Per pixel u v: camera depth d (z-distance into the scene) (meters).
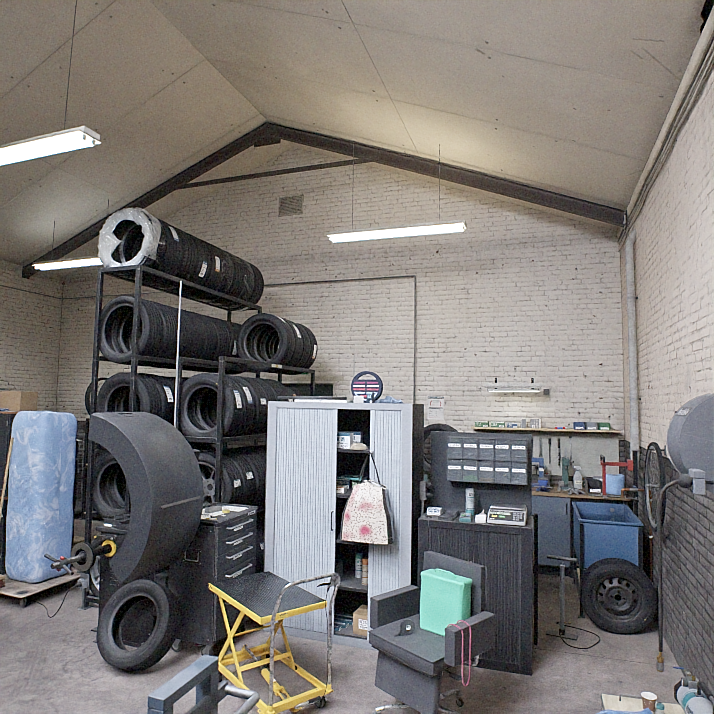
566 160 5.085
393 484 4.010
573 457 6.334
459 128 5.284
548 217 6.670
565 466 6.047
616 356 6.285
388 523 3.838
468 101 4.680
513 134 4.980
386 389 7.181
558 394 6.465
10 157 4.141
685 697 2.409
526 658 3.593
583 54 3.479
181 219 8.523
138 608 3.910
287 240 7.856
